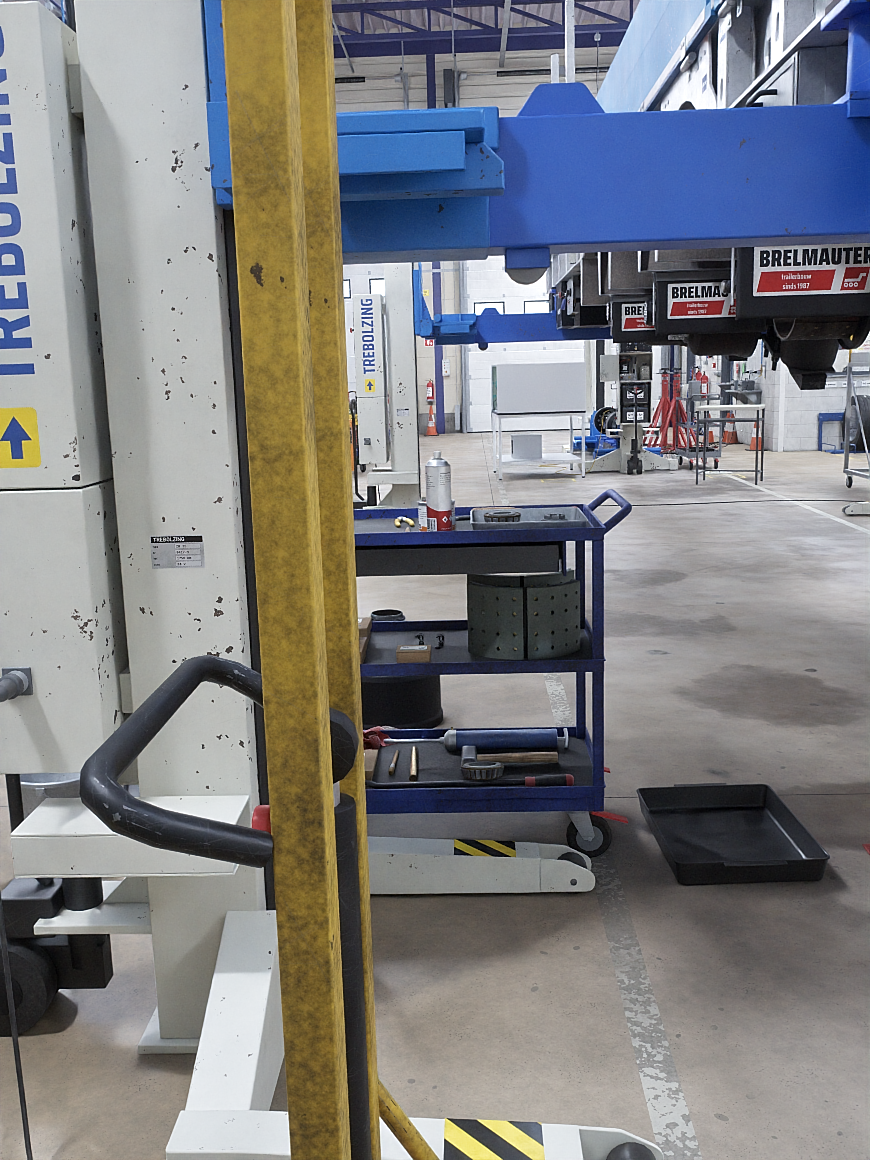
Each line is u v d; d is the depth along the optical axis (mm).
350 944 924
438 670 2887
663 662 4989
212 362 1964
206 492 2008
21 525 1950
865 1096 2012
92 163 1908
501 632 2999
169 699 926
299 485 736
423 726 4120
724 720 4154
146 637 2063
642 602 6267
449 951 2559
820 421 16299
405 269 8619
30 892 2263
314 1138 827
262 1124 1787
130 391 1979
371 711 4080
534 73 22286
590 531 2804
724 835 3133
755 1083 2058
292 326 716
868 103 1875
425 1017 2300
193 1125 1788
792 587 6556
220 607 2047
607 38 22286
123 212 1921
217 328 1952
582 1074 2099
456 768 3173
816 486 11767
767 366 16672
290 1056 815
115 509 2112
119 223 1925
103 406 2056
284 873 788
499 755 3179
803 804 3345
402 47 21023
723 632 5511
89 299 1994
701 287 4389
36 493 1938
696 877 2834
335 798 911
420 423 23884
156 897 2161
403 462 8901
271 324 717
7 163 1836
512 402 13245
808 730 4013
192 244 1927
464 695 4575
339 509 960
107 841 1948
